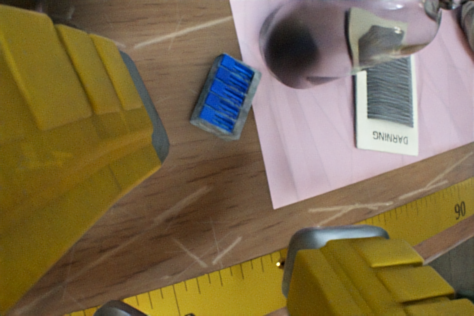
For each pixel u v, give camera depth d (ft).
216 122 0.503
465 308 0.169
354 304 0.179
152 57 0.477
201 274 0.493
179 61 0.494
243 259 0.523
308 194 0.581
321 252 0.222
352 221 0.623
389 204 0.670
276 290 0.543
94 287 0.427
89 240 0.429
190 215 0.490
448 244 0.761
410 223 0.694
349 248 0.221
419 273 0.197
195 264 0.490
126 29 0.462
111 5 0.453
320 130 0.598
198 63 0.507
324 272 0.203
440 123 0.763
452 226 0.771
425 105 0.740
